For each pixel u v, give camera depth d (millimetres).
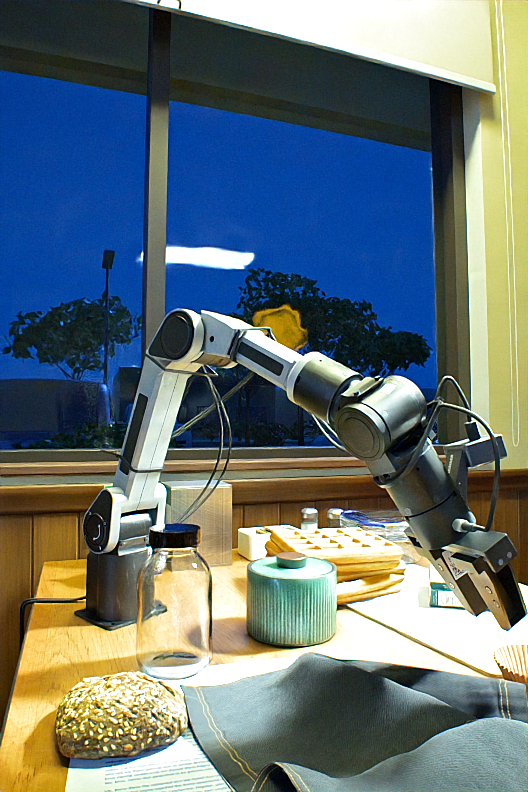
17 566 1057
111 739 404
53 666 568
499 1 1562
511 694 453
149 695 439
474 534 471
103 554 706
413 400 495
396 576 817
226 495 1003
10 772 388
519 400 1503
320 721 436
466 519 485
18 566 1057
